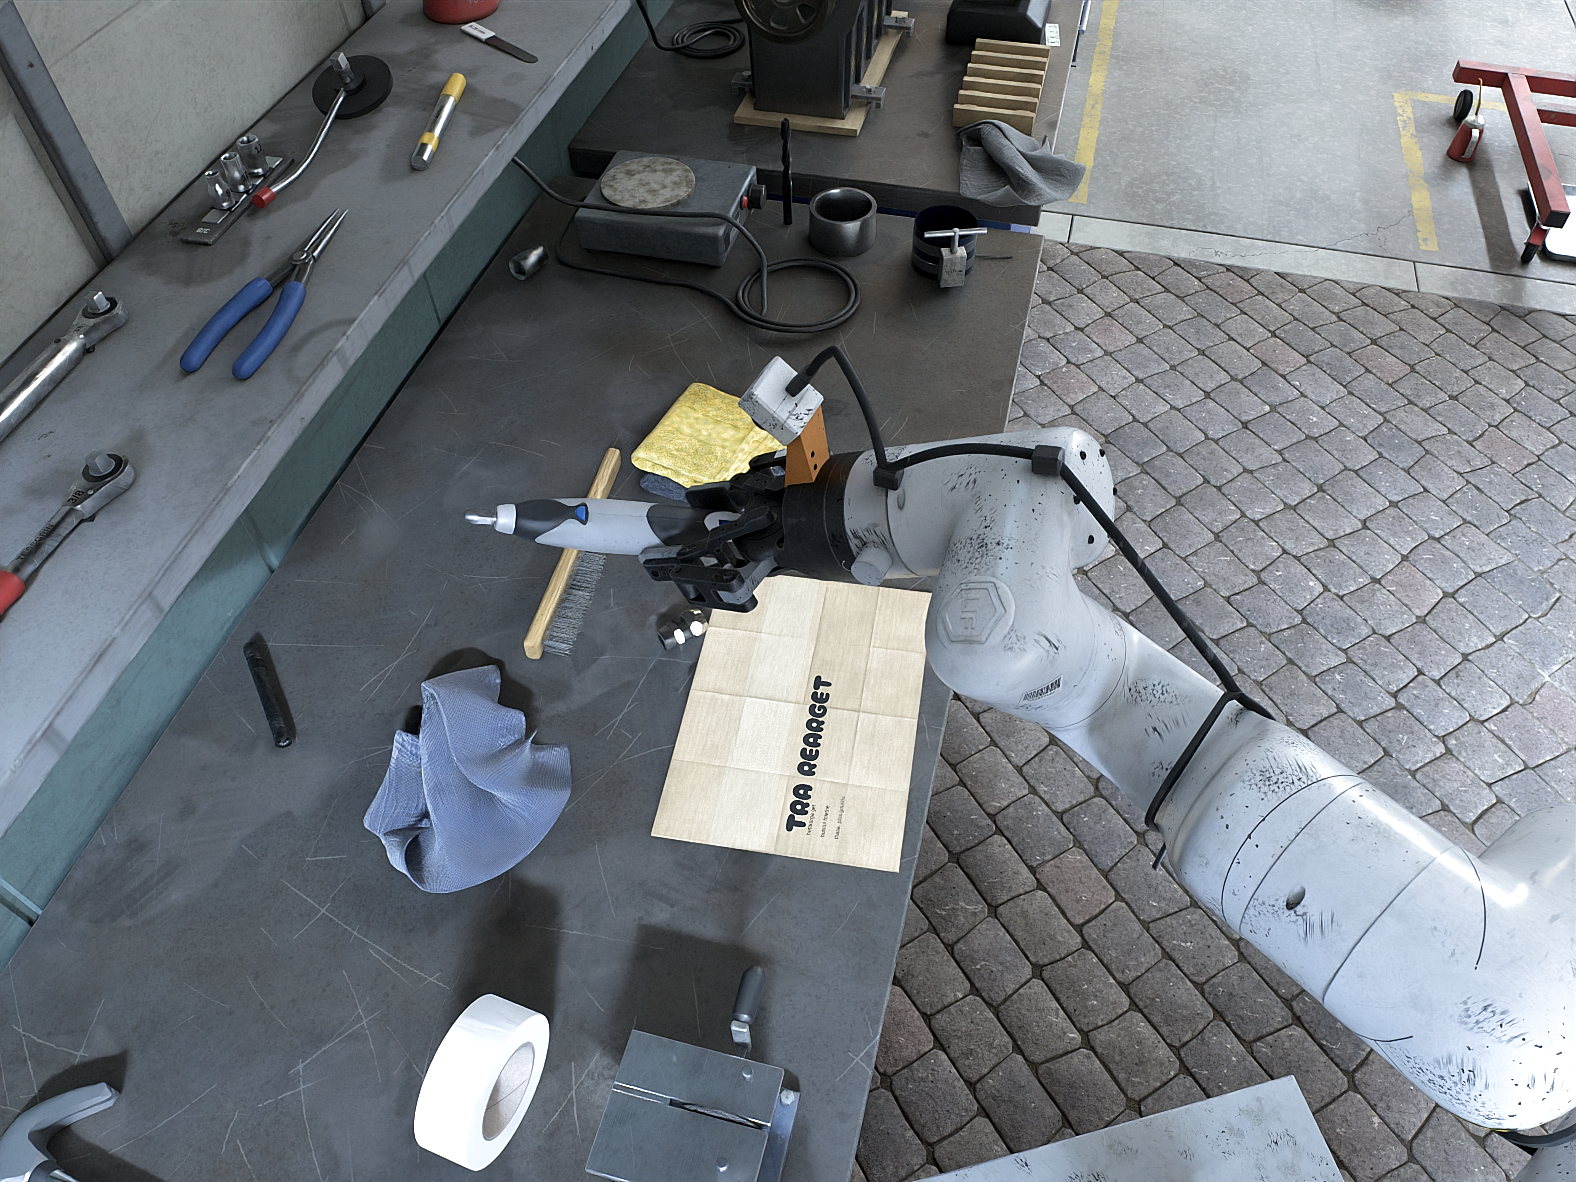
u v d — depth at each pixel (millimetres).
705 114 1727
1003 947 1820
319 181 947
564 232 1508
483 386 1339
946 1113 1662
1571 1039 383
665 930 914
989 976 1790
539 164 1606
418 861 949
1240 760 477
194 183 952
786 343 1375
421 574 1157
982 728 2085
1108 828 1947
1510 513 2387
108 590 667
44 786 930
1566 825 446
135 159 903
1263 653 2170
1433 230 3039
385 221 906
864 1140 1642
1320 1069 1685
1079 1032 1735
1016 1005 1760
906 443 1261
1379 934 419
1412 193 3154
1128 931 1831
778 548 670
